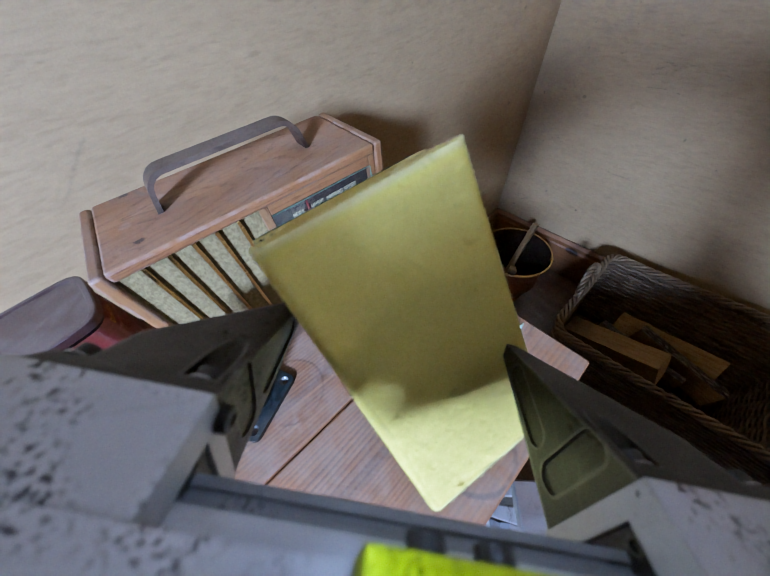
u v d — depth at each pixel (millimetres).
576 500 73
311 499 57
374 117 553
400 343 102
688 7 633
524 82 877
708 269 887
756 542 52
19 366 53
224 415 58
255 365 75
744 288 850
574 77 850
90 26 267
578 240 1144
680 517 53
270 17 356
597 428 74
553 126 968
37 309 276
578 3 753
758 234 762
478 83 721
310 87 437
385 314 96
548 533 80
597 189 984
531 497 291
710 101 688
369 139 322
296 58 402
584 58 809
